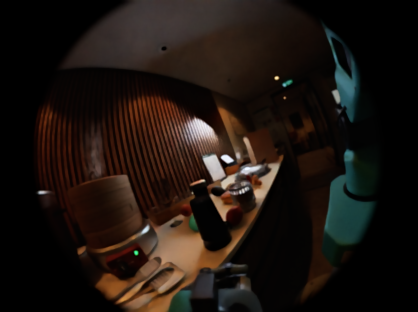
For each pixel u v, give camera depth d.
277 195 0.692
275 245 0.504
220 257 0.218
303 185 1.793
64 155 0.353
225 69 1.304
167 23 0.495
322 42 0.669
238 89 1.946
